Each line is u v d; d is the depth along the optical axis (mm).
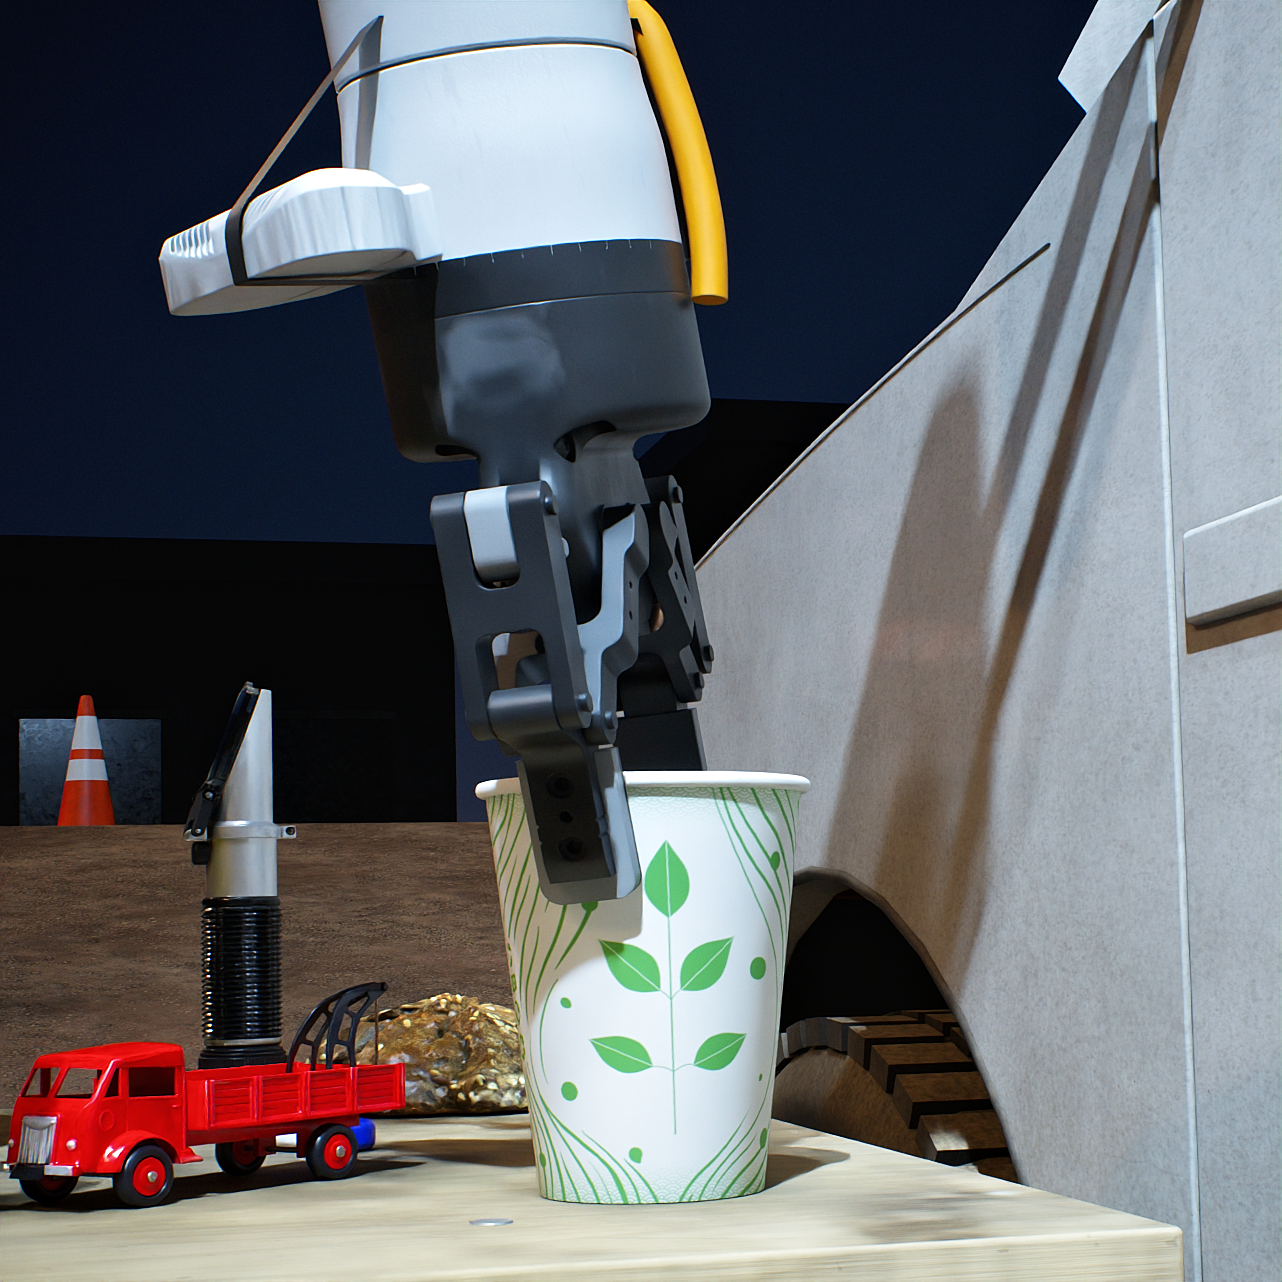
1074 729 1273
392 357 554
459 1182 612
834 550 1692
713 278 564
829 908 2570
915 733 1524
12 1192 611
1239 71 1074
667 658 616
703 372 570
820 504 1724
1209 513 1105
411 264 539
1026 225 1337
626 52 554
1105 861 1235
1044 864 1315
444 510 514
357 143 547
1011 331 1359
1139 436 1192
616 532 557
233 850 822
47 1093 584
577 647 522
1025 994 1343
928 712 1500
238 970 817
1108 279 1228
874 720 1605
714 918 556
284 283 526
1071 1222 504
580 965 555
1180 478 1135
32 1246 501
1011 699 1362
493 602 514
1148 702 1183
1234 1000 1083
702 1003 556
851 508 1653
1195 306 1118
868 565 1616
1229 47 1083
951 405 1456
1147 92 1181
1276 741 1043
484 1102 829
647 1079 553
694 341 565
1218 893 1098
